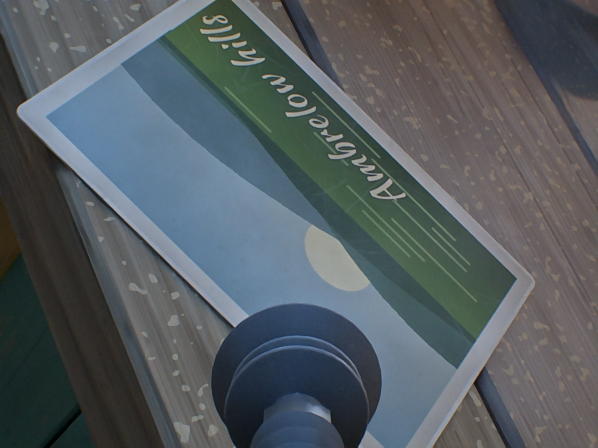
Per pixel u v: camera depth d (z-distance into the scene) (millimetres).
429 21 436
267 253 332
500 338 363
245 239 331
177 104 345
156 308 304
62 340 323
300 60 384
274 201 344
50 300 326
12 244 848
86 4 349
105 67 338
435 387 338
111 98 333
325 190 358
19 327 857
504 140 420
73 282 314
